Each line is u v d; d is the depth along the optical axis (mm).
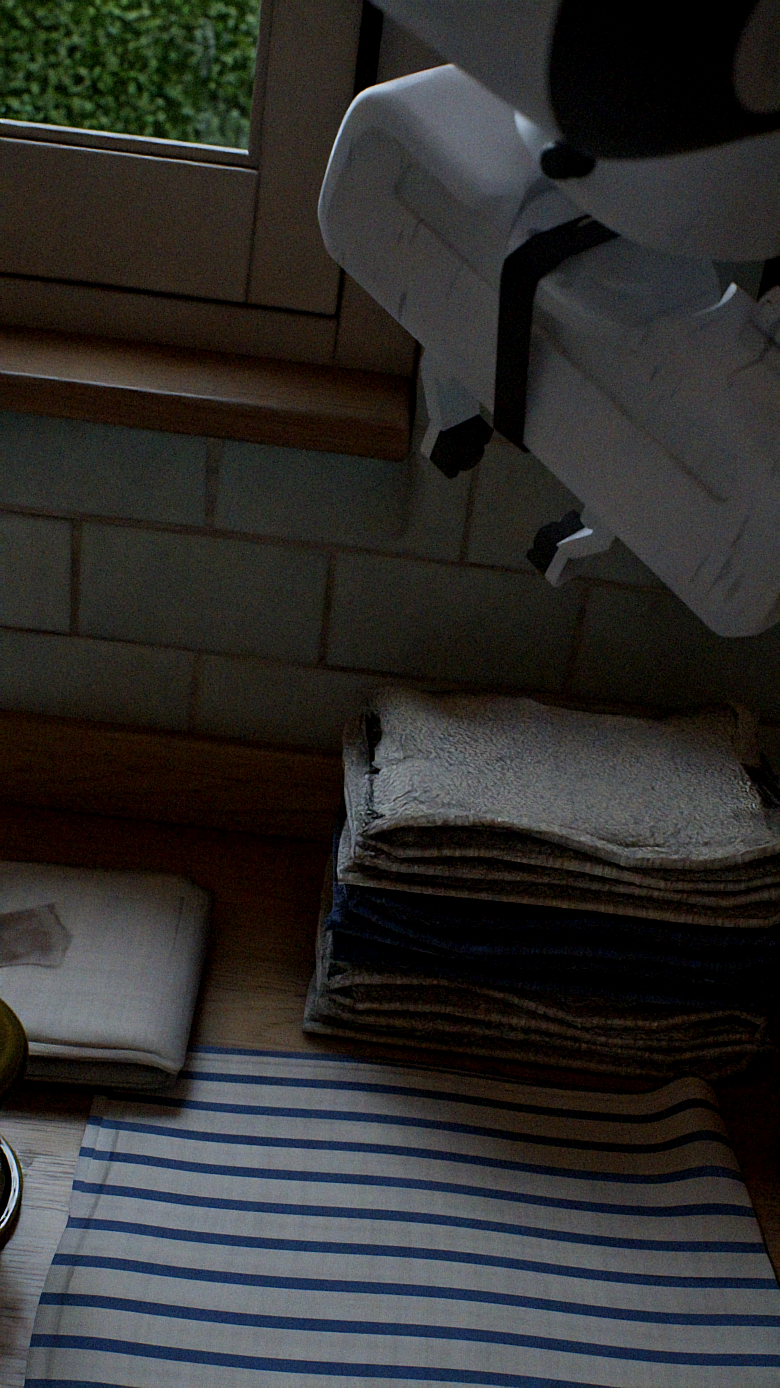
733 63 244
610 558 871
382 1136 682
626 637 892
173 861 884
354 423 808
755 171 343
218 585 881
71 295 913
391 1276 603
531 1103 716
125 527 866
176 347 915
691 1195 666
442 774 718
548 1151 687
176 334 923
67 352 862
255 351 927
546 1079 740
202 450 847
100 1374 538
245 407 805
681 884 705
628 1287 614
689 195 349
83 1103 678
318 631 893
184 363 875
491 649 896
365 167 447
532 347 434
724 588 421
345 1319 579
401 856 693
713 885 707
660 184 348
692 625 888
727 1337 595
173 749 900
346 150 445
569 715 817
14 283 910
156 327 921
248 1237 612
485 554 871
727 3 231
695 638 892
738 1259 638
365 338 922
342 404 831
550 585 879
